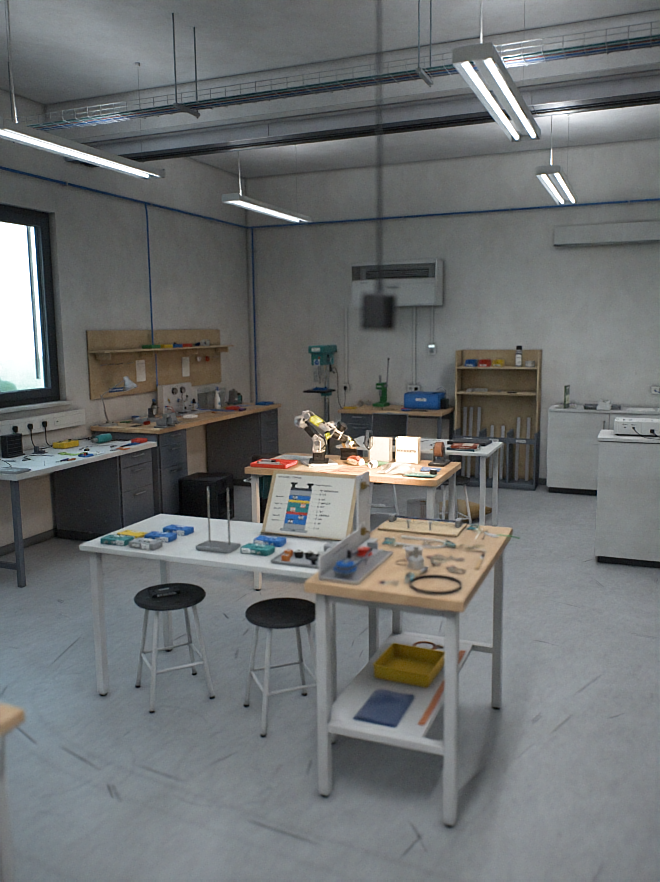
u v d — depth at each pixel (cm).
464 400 865.7
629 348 797.0
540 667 394.0
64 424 654.1
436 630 443.8
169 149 614.5
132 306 743.6
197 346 827.8
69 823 273.4
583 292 806.7
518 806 280.0
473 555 302.5
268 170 892.9
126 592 514.7
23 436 620.0
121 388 730.5
